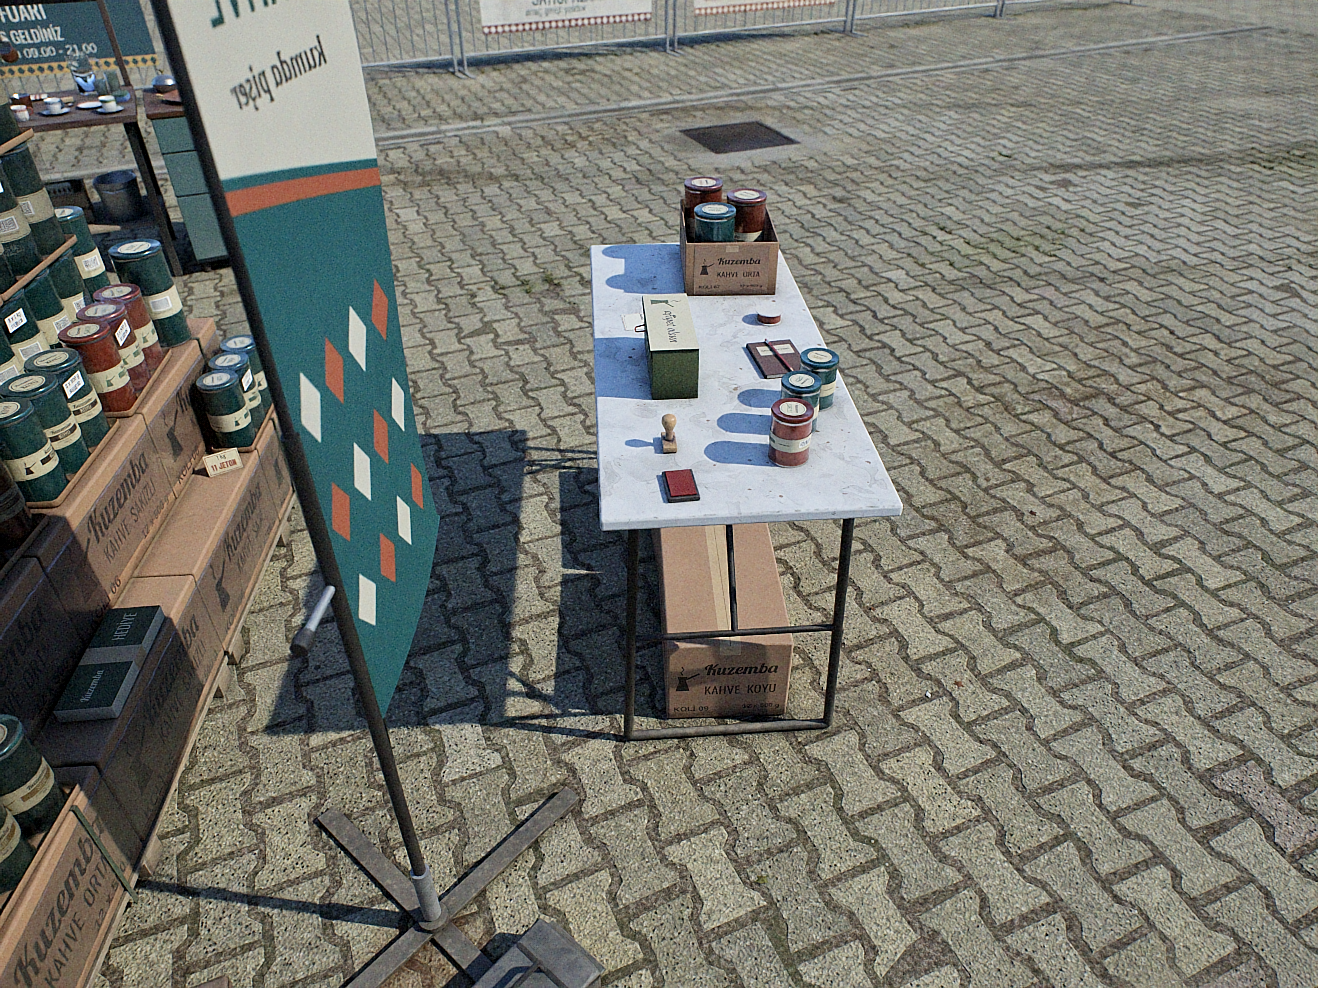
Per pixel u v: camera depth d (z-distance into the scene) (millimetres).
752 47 9182
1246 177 5761
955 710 2301
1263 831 2023
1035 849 1988
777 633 2036
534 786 2119
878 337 3973
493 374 3715
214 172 931
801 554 2791
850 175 5816
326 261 1244
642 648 2477
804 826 2032
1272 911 1873
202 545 2287
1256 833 2016
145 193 5571
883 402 3530
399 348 1539
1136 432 3347
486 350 3884
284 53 1105
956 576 2707
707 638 2142
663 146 6351
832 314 4167
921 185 5653
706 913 1871
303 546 2829
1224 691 2347
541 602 2622
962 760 2175
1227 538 2849
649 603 2620
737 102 7382
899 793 2102
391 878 1921
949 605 2607
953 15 10706
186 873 1947
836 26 10140
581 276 4525
